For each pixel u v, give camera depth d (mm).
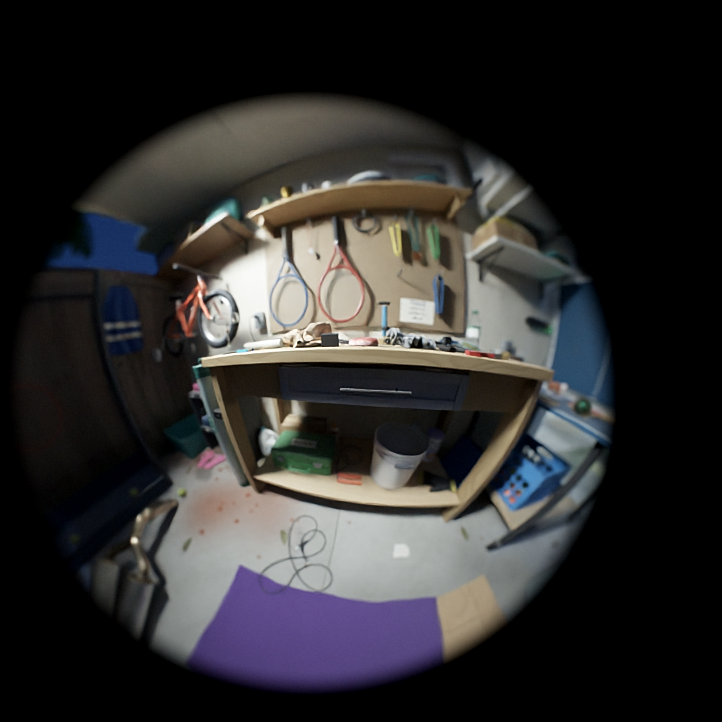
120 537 293
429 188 225
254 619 190
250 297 895
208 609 185
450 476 668
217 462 1051
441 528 453
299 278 711
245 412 1019
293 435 911
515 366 192
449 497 469
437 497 493
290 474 769
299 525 625
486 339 535
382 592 272
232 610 207
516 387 238
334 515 671
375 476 656
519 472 277
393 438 750
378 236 523
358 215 479
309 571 399
